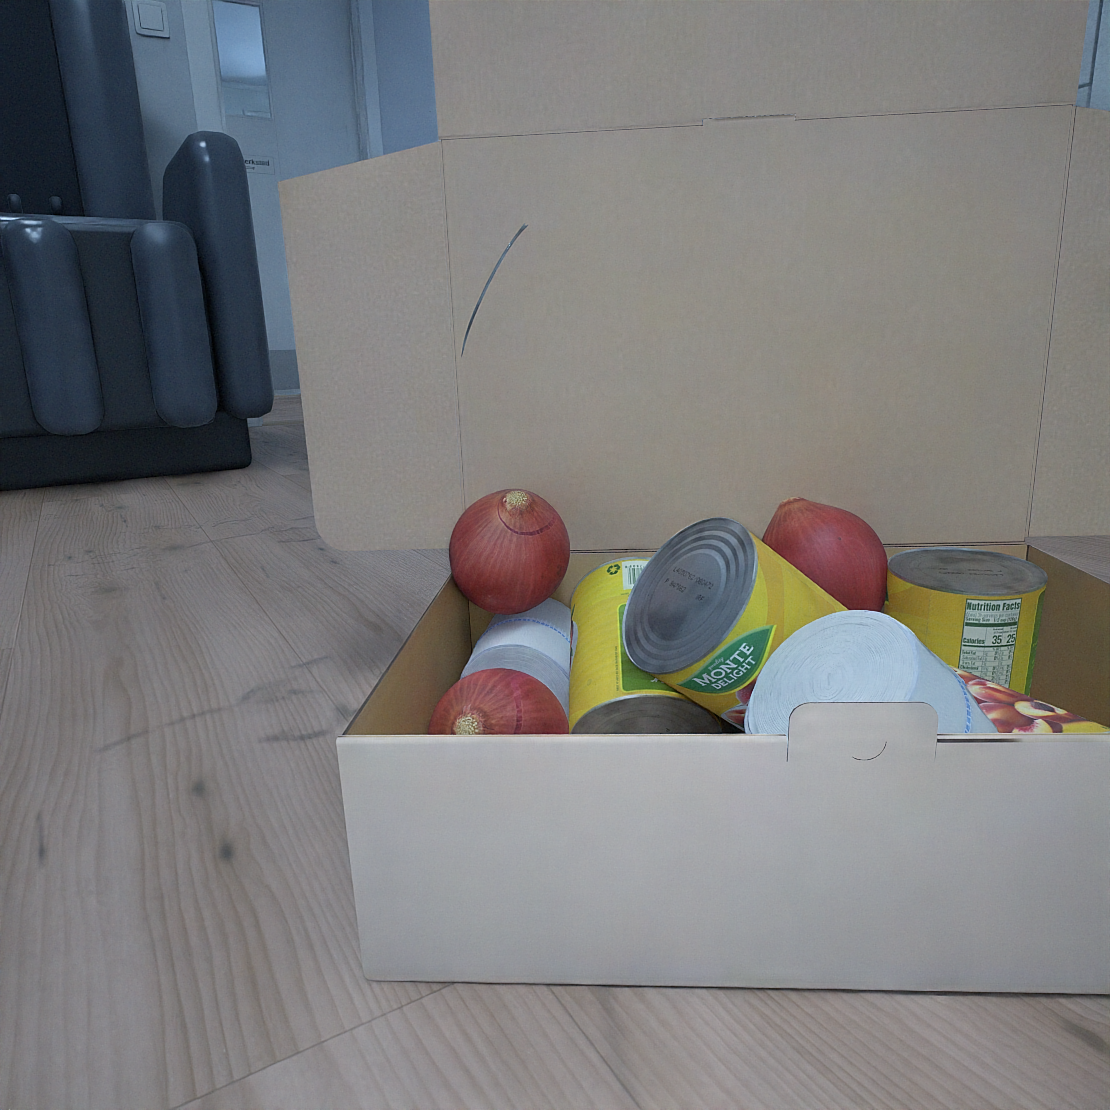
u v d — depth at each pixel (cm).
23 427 132.6
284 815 40.5
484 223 46.1
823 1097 24.7
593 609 42.5
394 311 47.5
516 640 44.2
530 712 36.6
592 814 27.2
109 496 133.1
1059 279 44.9
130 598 77.2
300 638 65.2
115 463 147.5
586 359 47.6
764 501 49.0
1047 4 41.6
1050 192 43.9
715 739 26.2
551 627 46.7
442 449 49.4
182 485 142.2
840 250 45.3
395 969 29.4
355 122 404.3
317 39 387.8
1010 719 32.1
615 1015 27.9
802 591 33.6
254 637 65.7
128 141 183.8
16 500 131.8
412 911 28.7
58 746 48.3
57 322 126.2
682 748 26.3
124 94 181.7
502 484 49.8
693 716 37.4
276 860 36.9
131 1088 25.7
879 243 45.0
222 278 146.7
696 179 44.8
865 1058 26.0
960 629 39.8
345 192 46.0
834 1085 25.1
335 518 50.7
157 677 58.2
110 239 133.2
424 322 47.6
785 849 27.1
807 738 26.0
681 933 28.2
